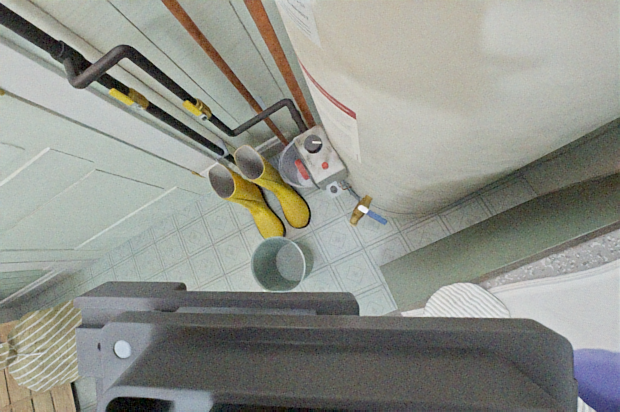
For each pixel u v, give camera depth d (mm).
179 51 694
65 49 518
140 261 1593
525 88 206
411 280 546
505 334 64
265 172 1054
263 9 427
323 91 385
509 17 152
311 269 1253
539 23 151
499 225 740
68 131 747
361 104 326
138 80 721
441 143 332
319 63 313
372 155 481
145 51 657
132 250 1622
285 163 1229
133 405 68
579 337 297
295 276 1298
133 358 77
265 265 1224
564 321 302
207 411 74
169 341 74
